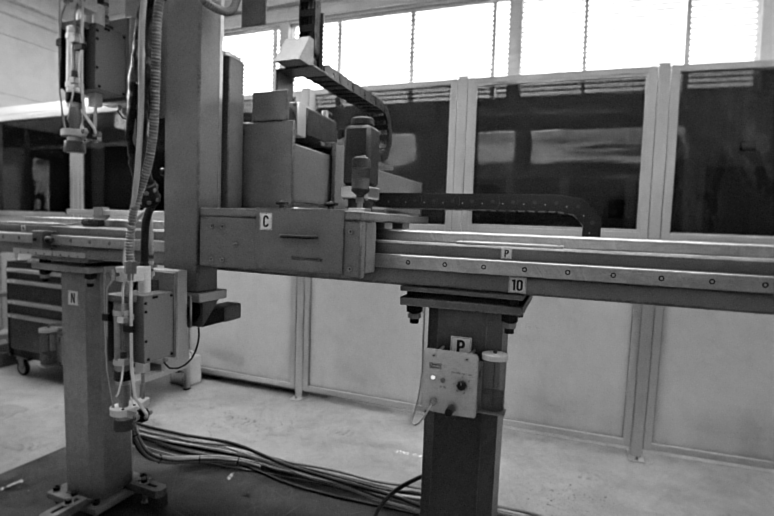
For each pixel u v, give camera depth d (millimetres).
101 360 1995
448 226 3066
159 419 3059
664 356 2683
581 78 2739
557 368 2895
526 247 1284
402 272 1402
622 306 2747
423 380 1340
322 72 1798
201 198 1504
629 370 2736
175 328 1451
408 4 7481
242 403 3389
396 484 2272
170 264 1545
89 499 1986
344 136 1687
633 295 1188
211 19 1491
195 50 1462
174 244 1534
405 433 2997
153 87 1189
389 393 3297
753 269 1094
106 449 2038
